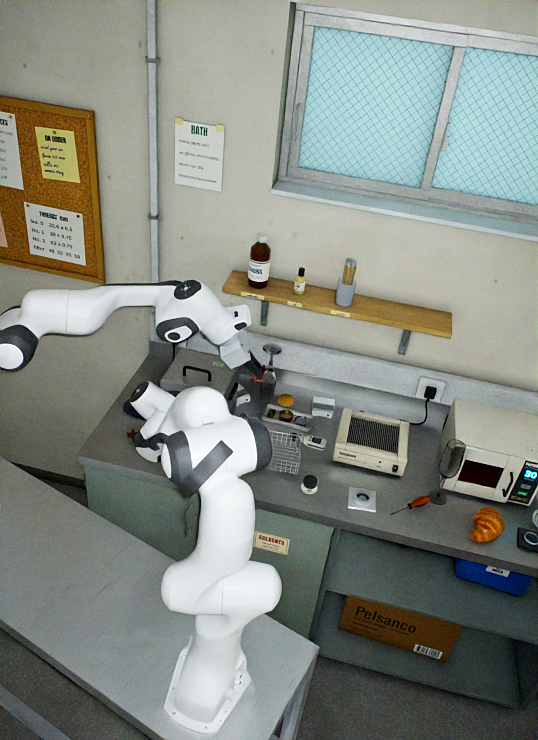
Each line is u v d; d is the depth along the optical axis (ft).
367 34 5.452
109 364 7.856
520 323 6.290
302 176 6.262
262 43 5.379
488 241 5.897
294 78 5.739
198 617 4.518
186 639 5.144
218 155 6.009
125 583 5.511
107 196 6.541
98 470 6.228
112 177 6.406
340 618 7.635
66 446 8.923
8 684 6.962
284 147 6.114
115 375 7.938
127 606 5.332
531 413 6.674
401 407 7.158
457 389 6.716
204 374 6.167
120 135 6.134
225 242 6.530
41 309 4.804
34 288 7.447
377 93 5.700
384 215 5.984
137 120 6.010
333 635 7.458
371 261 6.279
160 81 5.754
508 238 5.839
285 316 6.872
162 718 4.624
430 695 7.342
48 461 9.203
